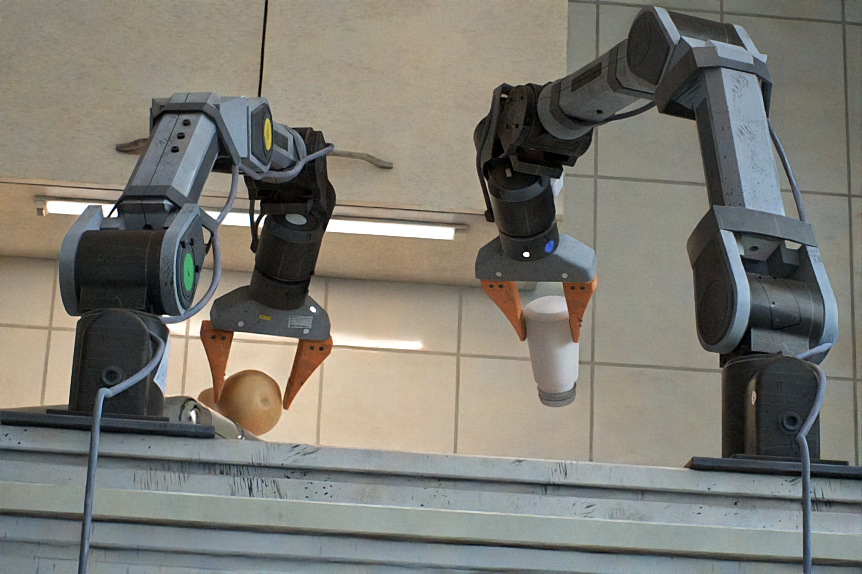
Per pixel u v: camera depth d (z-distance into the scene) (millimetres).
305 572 1325
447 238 2905
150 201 1473
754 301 1434
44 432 1330
